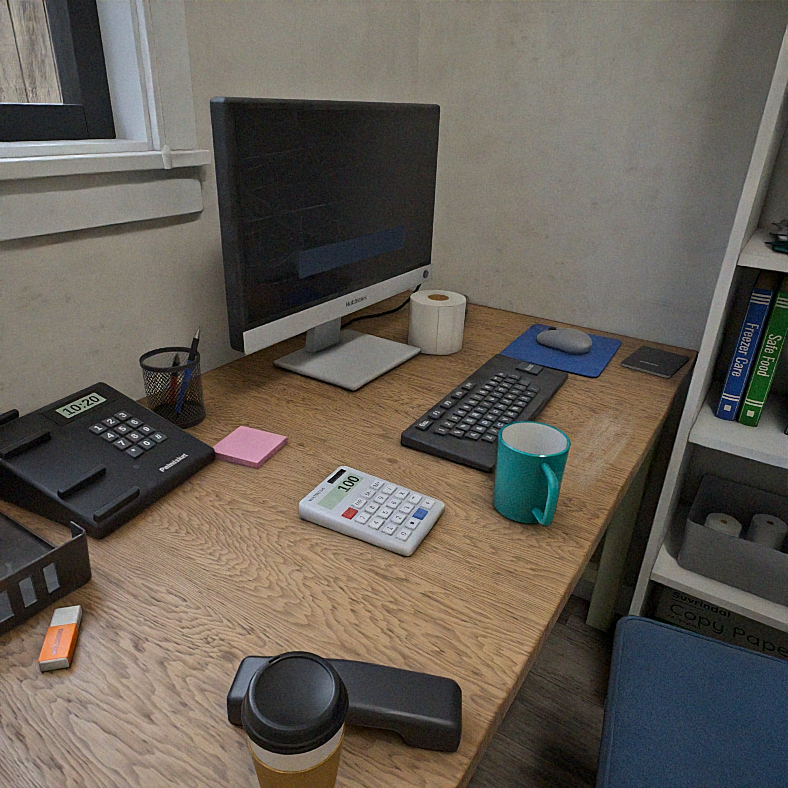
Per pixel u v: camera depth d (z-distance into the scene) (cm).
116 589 59.7
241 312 86.0
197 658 52.8
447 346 117.2
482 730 47.7
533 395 99.2
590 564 152.1
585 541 68.9
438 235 150.9
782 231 96.3
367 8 119.9
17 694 49.1
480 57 130.9
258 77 101.9
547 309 142.2
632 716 80.2
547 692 137.1
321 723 36.3
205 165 97.6
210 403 96.3
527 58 125.8
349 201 99.3
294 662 39.9
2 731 46.2
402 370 110.8
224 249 83.2
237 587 60.6
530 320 139.2
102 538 66.4
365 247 106.3
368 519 68.5
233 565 63.4
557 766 121.8
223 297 108.2
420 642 55.2
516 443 74.8
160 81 85.7
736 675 86.8
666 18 110.8
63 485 68.3
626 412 98.7
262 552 65.3
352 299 107.1
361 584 61.6
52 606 57.5
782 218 109.1
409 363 113.8
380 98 130.7
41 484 67.6
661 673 86.8
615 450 87.5
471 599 60.2
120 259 89.5
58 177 77.7
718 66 109.1
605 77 119.4
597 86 120.7
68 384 87.8
